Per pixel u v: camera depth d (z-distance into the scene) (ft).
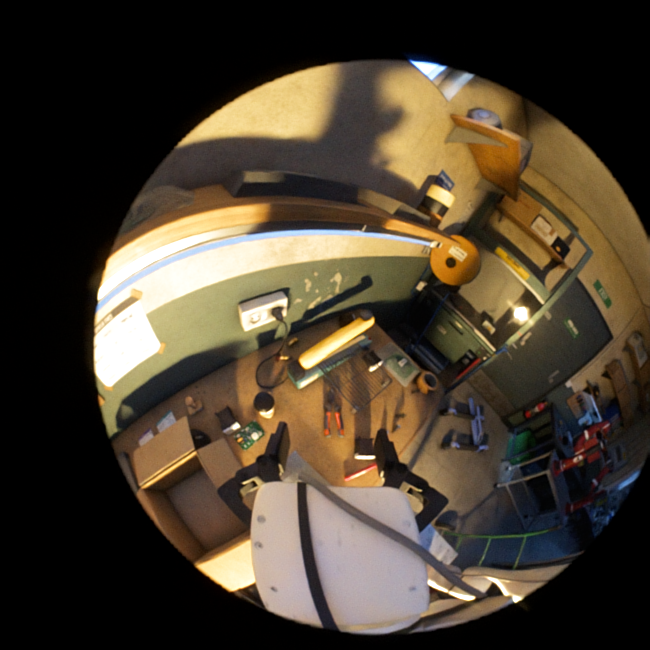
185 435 0.772
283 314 1.810
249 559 0.389
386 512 0.258
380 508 0.266
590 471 3.244
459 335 5.381
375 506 0.269
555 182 2.248
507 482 4.470
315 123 0.516
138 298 0.392
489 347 4.921
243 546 0.448
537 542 2.854
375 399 2.405
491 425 7.023
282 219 0.447
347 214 0.624
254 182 0.584
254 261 1.226
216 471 0.772
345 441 1.883
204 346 1.293
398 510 0.267
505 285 5.469
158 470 0.363
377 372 2.706
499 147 0.938
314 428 1.827
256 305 1.459
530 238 4.168
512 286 5.311
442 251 3.163
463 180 2.158
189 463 0.707
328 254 1.867
